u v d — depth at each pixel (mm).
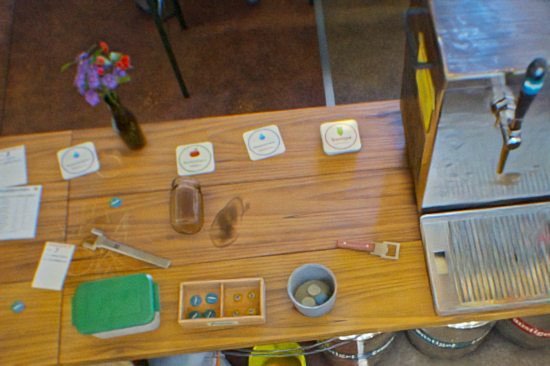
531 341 2160
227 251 1331
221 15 2838
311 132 1446
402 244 1338
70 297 1291
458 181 1233
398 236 1345
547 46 958
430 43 1015
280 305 1285
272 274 1311
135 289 1210
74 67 2725
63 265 1317
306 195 1383
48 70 2718
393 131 1448
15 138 1438
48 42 2777
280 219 1360
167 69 2722
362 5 2863
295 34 2797
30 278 1307
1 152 1423
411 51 1037
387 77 2708
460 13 982
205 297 1286
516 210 1342
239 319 1233
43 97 2664
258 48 2767
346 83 2695
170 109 2642
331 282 1267
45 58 2743
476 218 1335
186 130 1447
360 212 1367
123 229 1350
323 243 1339
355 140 1425
